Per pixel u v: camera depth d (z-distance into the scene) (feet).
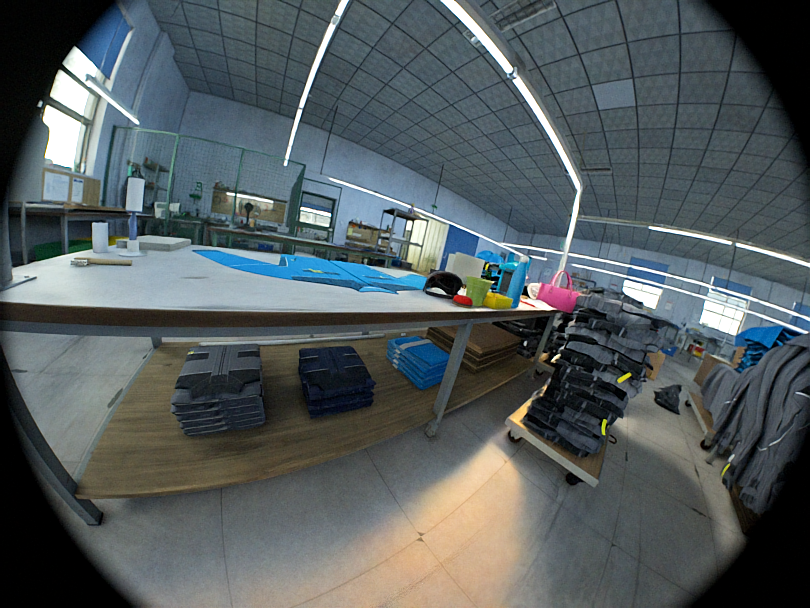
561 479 2.392
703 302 17.878
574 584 0.999
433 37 6.429
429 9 5.046
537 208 25.644
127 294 0.729
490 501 2.066
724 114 3.284
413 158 20.414
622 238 24.450
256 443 1.749
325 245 7.435
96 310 0.522
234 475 1.348
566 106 8.250
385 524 1.666
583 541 1.443
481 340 4.645
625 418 3.986
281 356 3.381
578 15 3.566
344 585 1.028
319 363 2.826
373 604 0.920
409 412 2.850
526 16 4.456
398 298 2.147
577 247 33.421
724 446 1.703
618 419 3.944
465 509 1.946
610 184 13.673
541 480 2.389
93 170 3.934
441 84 9.452
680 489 1.775
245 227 9.860
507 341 5.071
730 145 4.174
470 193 27.388
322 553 1.250
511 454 2.870
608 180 13.275
